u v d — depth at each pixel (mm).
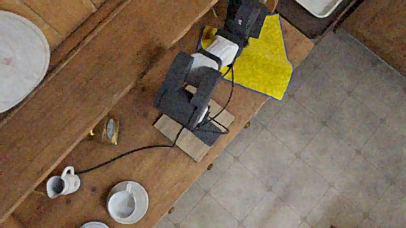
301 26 1134
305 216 1689
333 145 1759
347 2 1151
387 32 1560
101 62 539
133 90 918
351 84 1824
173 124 880
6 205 496
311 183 1721
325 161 1743
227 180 1727
